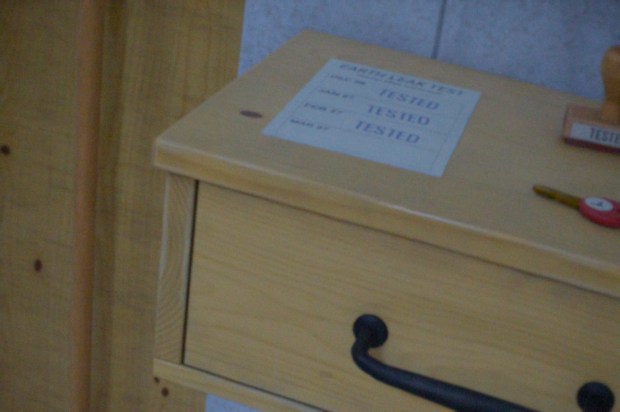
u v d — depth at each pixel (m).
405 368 0.627
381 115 0.679
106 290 1.192
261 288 0.636
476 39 0.775
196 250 0.640
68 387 1.272
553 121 0.712
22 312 1.247
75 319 1.149
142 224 1.140
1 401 1.319
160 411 1.240
